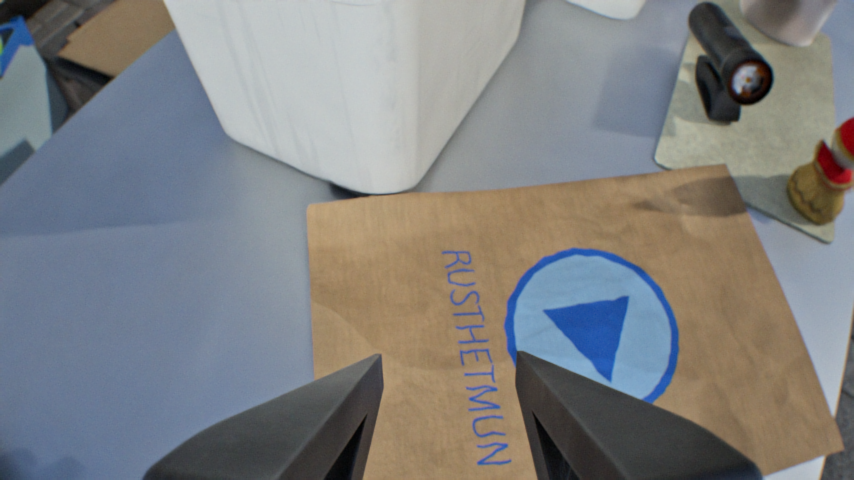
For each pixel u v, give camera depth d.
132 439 0.288
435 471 0.273
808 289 0.314
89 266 0.350
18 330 0.326
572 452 0.094
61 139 0.420
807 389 0.279
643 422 0.087
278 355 0.312
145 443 0.286
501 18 0.369
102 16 1.156
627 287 0.322
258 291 0.334
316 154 0.344
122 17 1.142
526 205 0.356
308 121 0.319
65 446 0.285
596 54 0.436
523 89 0.415
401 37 0.249
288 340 0.316
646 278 0.324
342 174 0.346
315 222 0.346
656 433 0.082
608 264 0.331
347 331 0.316
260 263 0.345
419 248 0.342
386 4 0.230
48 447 0.285
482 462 0.275
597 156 0.377
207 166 0.390
